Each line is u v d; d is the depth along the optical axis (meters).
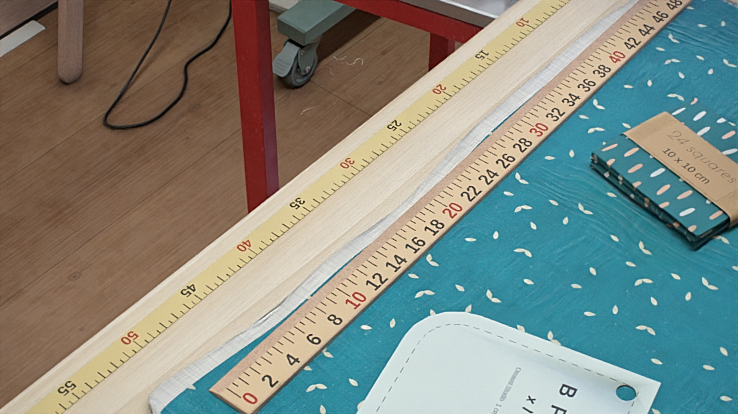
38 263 2.148
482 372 0.864
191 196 2.247
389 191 0.972
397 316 0.896
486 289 0.912
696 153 0.977
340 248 0.936
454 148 1.001
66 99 2.400
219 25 2.537
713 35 1.088
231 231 0.946
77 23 2.362
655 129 0.993
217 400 0.851
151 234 2.191
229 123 2.363
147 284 2.122
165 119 2.368
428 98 1.036
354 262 0.923
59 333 2.057
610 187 0.976
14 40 2.498
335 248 0.936
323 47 2.498
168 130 2.350
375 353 0.876
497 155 0.989
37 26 2.525
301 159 2.306
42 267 2.143
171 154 2.311
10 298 2.101
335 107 2.392
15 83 2.426
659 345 0.882
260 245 0.937
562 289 0.913
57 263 2.149
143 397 0.852
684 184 0.957
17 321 2.071
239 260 0.927
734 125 1.019
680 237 0.944
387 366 0.867
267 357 0.867
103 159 2.302
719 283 0.917
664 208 0.941
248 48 1.357
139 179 2.272
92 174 2.279
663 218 0.947
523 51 1.074
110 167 2.290
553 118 1.015
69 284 2.120
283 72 2.361
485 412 0.844
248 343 0.880
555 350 0.877
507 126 1.011
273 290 0.911
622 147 0.981
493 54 1.071
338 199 0.966
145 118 2.369
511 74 1.056
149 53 2.483
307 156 2.311
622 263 0.928
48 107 2.386
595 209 0.961
